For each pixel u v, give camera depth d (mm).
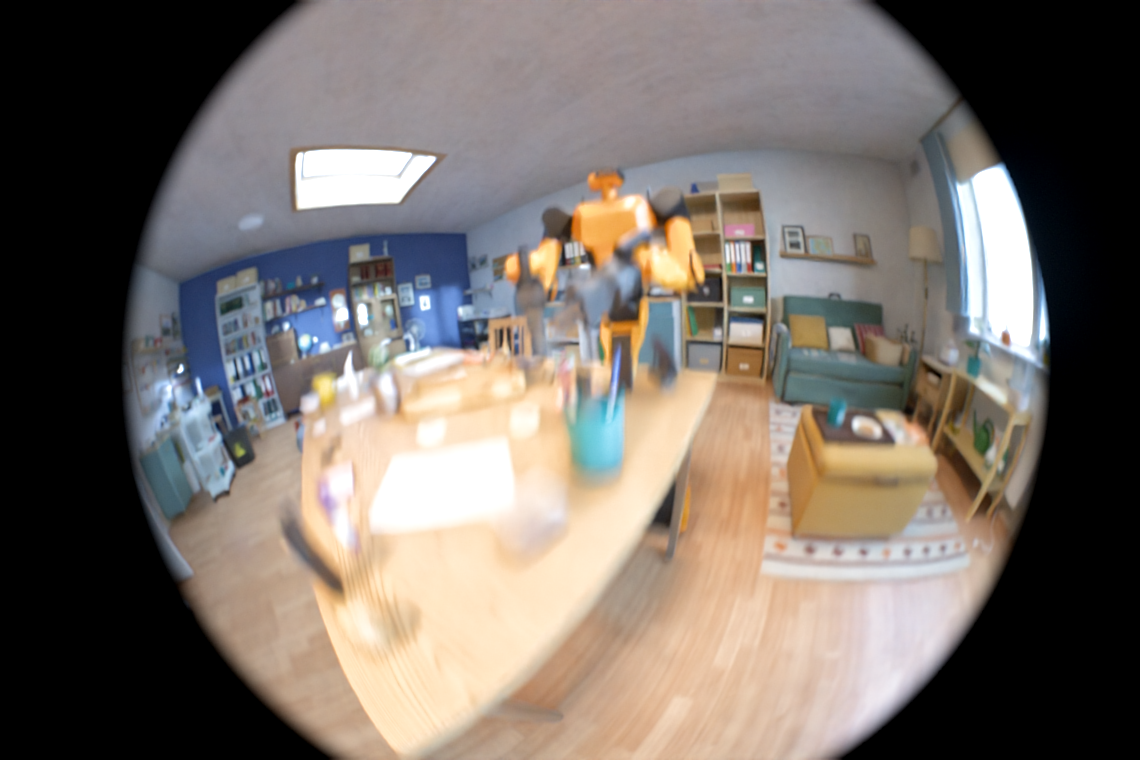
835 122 894
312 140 726
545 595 174
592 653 500
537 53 820
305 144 708
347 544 182
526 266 671
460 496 300
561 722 261
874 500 500
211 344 1042
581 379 459
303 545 107
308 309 2527
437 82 855
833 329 1820
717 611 569
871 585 345
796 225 1938
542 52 816
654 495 289
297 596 367
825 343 1765
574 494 305
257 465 1114
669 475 327
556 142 2026
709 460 1403
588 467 322
